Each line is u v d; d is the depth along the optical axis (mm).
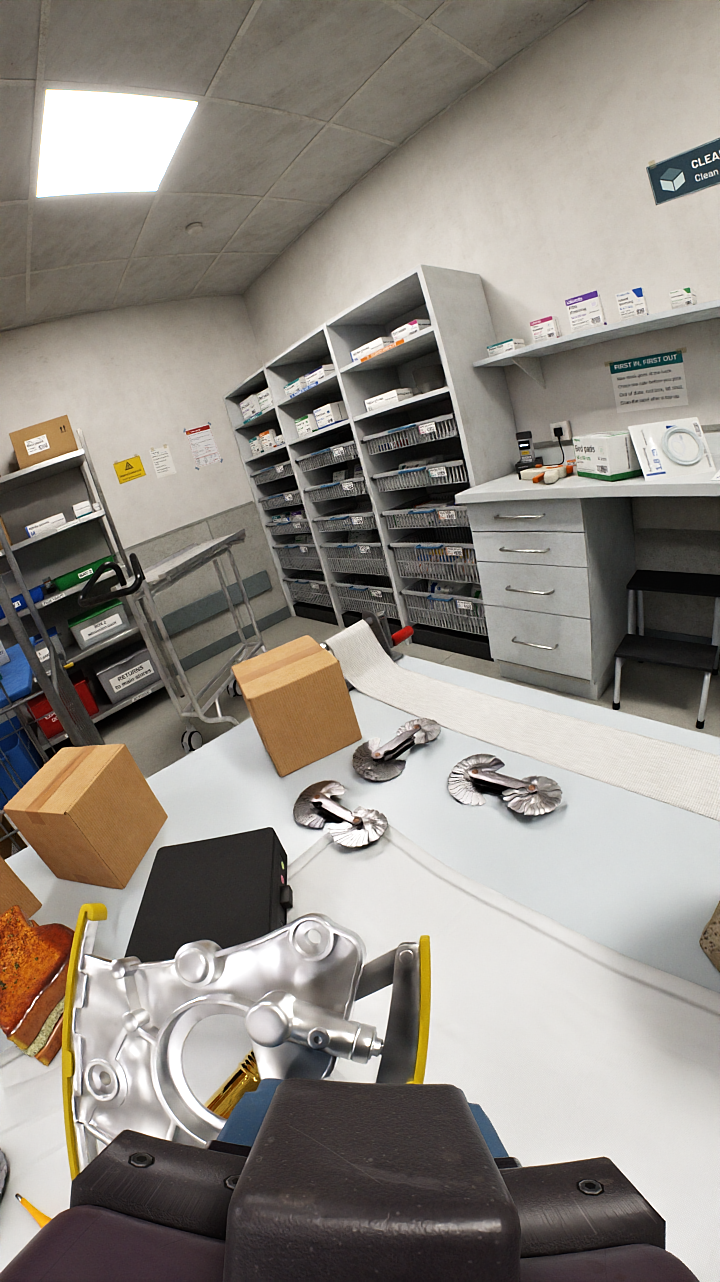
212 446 3138
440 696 532
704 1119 111
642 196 1031
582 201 1189
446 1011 210
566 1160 119
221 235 2067
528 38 898
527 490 1430
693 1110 116
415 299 1854
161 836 425
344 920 291
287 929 127
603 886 250
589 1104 138
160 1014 122
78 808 340
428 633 2512
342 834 356
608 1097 138
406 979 110
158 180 1411
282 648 535
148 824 419
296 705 456
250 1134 65
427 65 1032
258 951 129
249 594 3485
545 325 1419
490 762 383
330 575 3066
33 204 1240
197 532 3183
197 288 2680
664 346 1269
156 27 694
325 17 782
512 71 1036
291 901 306
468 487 2320
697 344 1173
